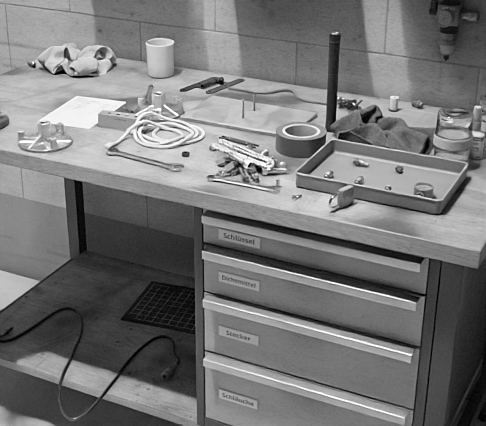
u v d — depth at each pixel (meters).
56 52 2.867
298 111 2.525
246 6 2.728
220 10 2.772
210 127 2.456
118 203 3.225
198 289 2.286
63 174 2.277
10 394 2.931
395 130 2.350
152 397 2.566
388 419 2.142
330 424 2.258
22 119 2.520
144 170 2.217
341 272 2.083
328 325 2.153
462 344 2.380
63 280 3.123
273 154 2.294
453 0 2.409
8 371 3.037
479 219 1.977
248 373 2.280
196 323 2.329
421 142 2.242
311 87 2.726
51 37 3.090
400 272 2.016
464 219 1.978
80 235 3.262
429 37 2.517
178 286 3.077
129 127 2.435
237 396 2.357
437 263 1.966
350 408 2.180
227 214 2.165
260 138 2.385
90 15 2.988
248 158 2.196
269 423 2.345
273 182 2.151
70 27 3.040
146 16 2.895
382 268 2.032
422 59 2.549
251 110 2.535
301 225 2.024
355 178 2.156
